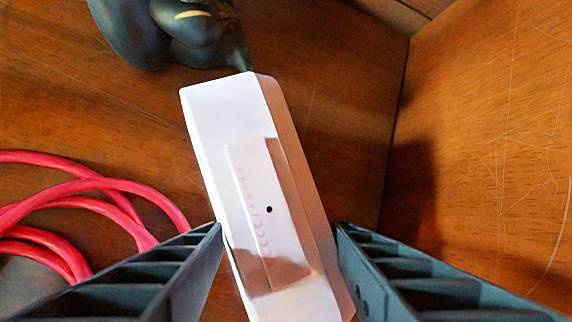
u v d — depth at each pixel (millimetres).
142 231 144
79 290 65
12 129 146
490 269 122
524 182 120
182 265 78
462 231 141
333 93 215
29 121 149
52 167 145
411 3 224
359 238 107
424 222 166
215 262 109
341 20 231
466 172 150
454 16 204
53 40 160
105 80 165
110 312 66
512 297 61
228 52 172
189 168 170
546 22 135
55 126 152
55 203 139
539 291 103
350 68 224
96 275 72
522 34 145
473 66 170
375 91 228
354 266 89
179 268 76
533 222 112
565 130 112
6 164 142
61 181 148
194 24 133
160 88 174
